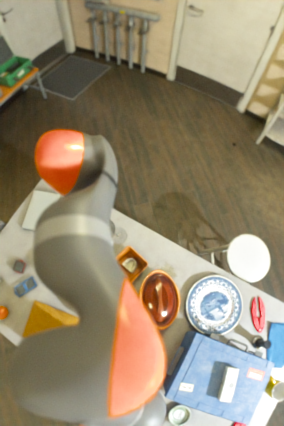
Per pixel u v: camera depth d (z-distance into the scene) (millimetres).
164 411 503
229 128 2498
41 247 326
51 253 316
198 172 2244
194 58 2363
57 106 2570
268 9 1497
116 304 281
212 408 670
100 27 2561
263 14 1561
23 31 2210
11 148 2319
